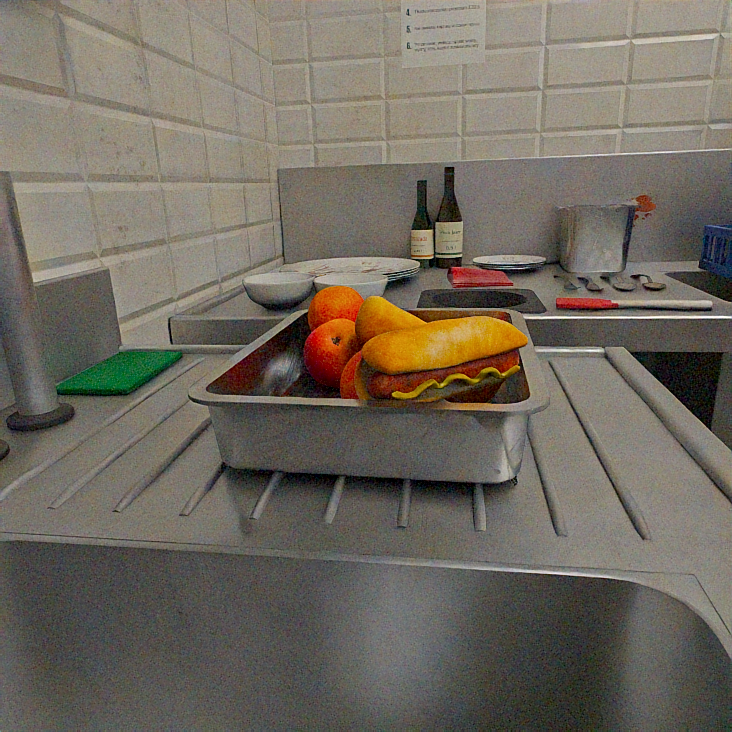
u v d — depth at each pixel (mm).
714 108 1395
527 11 1391
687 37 1359
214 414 423
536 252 1519
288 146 1571
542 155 1484
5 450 488
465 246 1542
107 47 801
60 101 707
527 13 1392
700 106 1398
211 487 427
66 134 719
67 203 722
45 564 375
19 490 433
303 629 358
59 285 683
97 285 755
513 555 336
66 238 721
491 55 1431
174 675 385
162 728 401
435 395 428
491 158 1504
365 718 371
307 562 344
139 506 404
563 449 467
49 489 433
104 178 797
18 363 534
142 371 686
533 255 1523
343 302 619
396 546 349
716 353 908
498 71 1440
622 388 597
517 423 383
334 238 1587
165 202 966
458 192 1502
